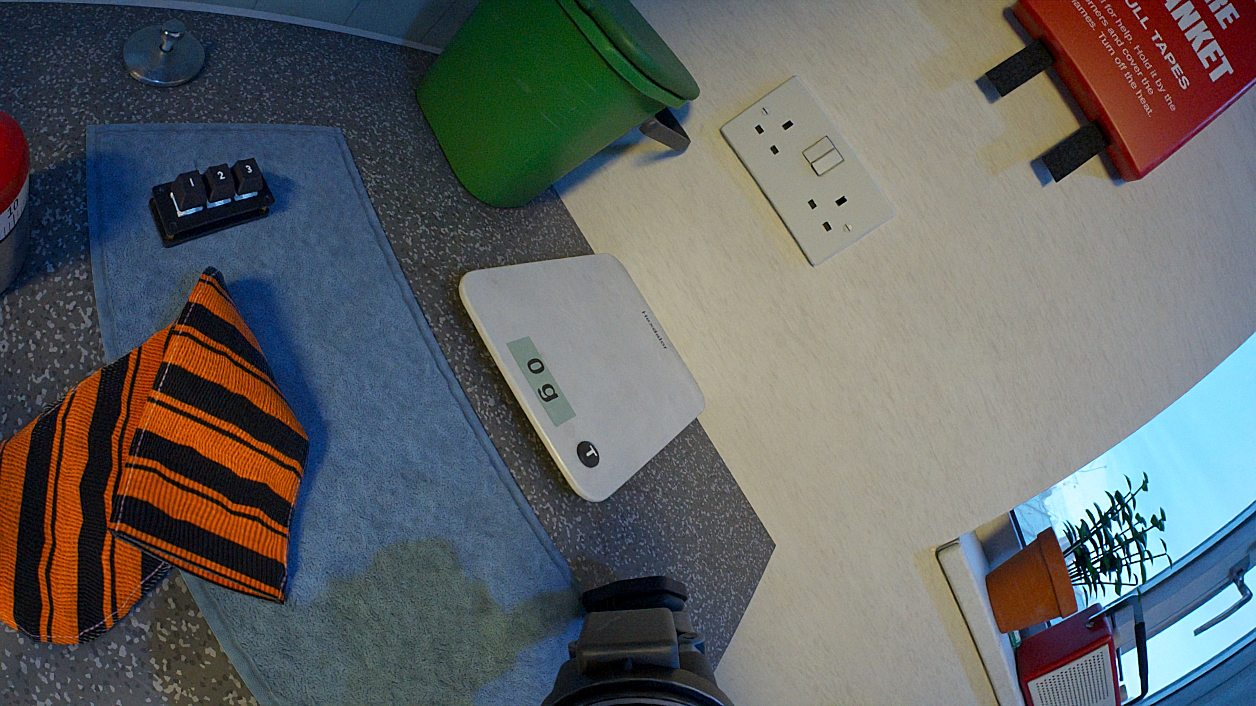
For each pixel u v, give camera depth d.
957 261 0.400
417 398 0.280
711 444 0.514
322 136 0.308
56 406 0.106
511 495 0.297
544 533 0.299
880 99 0.401
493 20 0.366
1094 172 0.328
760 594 0.530
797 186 0.438
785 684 0.537
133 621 0.103
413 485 0.249
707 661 0.175
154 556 0.118
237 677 0.126
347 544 0.202
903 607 0.465
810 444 0.482
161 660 0.104
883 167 0.412
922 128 0.391
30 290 0.110
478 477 0.285
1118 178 0.317
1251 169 0.233
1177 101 0.244
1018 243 0.373
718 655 0.352
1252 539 0.347
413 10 0.414
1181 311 0.303
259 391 0.178
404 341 0.293
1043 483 0.389
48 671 0.060
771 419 0.493
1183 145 0.254
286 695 0.137
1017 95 0.347
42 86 0.122
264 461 0.173
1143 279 0.320
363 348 0.266
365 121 0.355
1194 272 0.291
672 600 0.274
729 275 0.486
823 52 0.412
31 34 0.111
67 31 0.137
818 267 0.452
